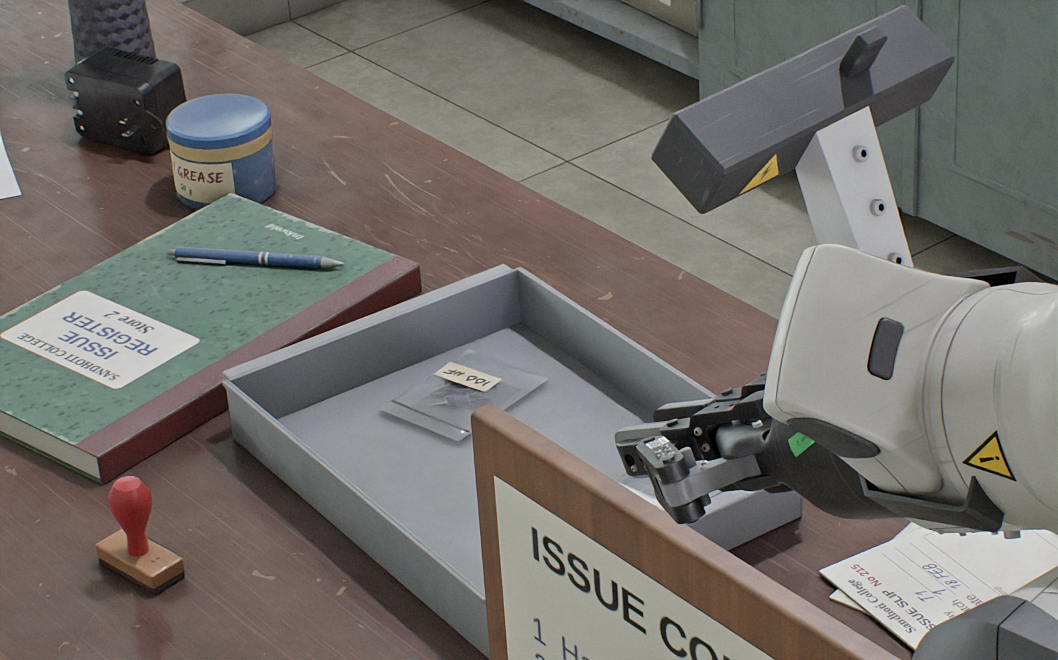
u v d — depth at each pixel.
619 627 1.290
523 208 2.151
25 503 1.819
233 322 1.970
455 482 1.805
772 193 4.103
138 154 2.275
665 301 2.009
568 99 4.432
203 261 2.047
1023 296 0.915
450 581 1.648
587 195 4.131
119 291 2.020
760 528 1.734
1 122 2.345
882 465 0.928
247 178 2.162
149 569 1.716
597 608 1.300
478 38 4.665
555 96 4.445
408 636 1.666
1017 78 3.514
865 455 0.923
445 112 4.415
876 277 0.923
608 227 4.037
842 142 0.950
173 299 2.005
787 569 1.705
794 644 1.175
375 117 2.312
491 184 2.191
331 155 2.253
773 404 0.912
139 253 2.071
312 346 1.884
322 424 1.878
